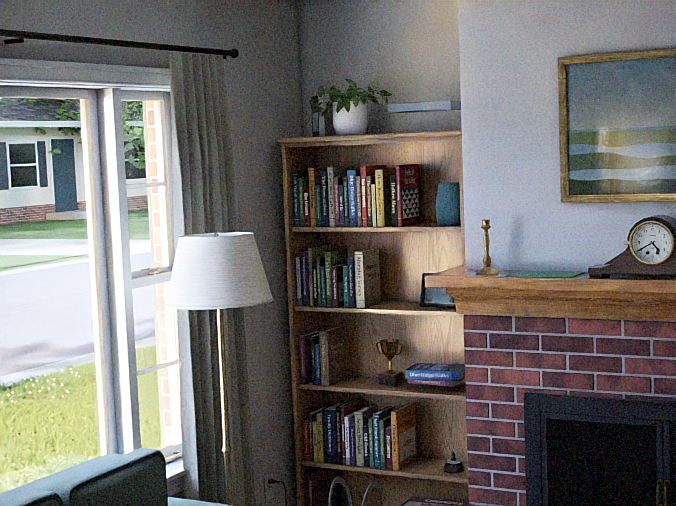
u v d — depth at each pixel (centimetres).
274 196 509.5
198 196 445.9
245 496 482.7
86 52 401.4
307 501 516.8
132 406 428.5
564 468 453.4
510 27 431.5
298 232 510.6
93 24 404.4
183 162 440.9
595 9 416.2
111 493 355.1
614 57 411.5
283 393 517.9
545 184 431.4
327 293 501.7
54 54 387.5
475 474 453.6
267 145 504.1
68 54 393.4
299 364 512.6
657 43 407.3
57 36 378.1
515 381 441.9
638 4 408.9
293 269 507.2
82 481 348.2
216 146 454.3
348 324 525.0
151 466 375.4
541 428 436.5
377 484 451.7
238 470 475.3
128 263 425.6
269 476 507.4
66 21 392.4
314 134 514.3
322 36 521.3
